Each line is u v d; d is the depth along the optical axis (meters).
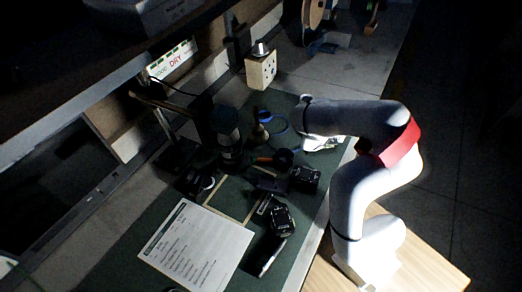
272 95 1.169
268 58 1.123
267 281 0.669
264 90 1.198
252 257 0.711
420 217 1.670
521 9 3.405
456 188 1.785
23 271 0.729
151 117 0.992
